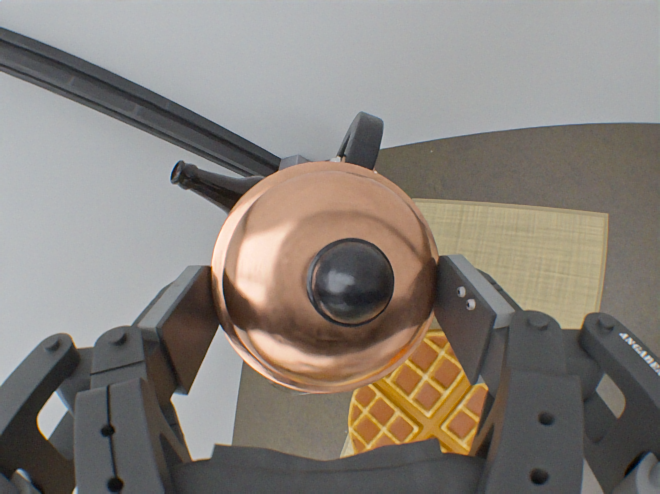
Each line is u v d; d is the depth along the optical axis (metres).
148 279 0.360
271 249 0.081
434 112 0.293
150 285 0.361
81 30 0.191
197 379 0.404
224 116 0.371
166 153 0.375
